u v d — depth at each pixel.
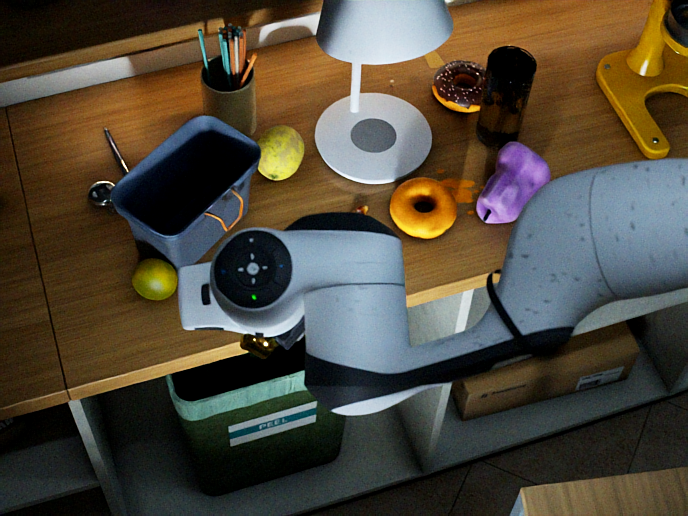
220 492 2.244
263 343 1.313
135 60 1.821
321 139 1.757
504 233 1.685
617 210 0.830
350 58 1.502
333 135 1.762
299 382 1.932
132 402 2.377
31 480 1.831
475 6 1.973
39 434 1.880
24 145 1.752
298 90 1.839
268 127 1.790
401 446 2.341
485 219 1.662
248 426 2.019
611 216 0.832
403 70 1.874
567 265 0.856
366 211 1.699
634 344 2.354
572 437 2.485
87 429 1.678
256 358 2.352
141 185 1.564
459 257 1.656
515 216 1.660
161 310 1.585
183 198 1.673
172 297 1.598
